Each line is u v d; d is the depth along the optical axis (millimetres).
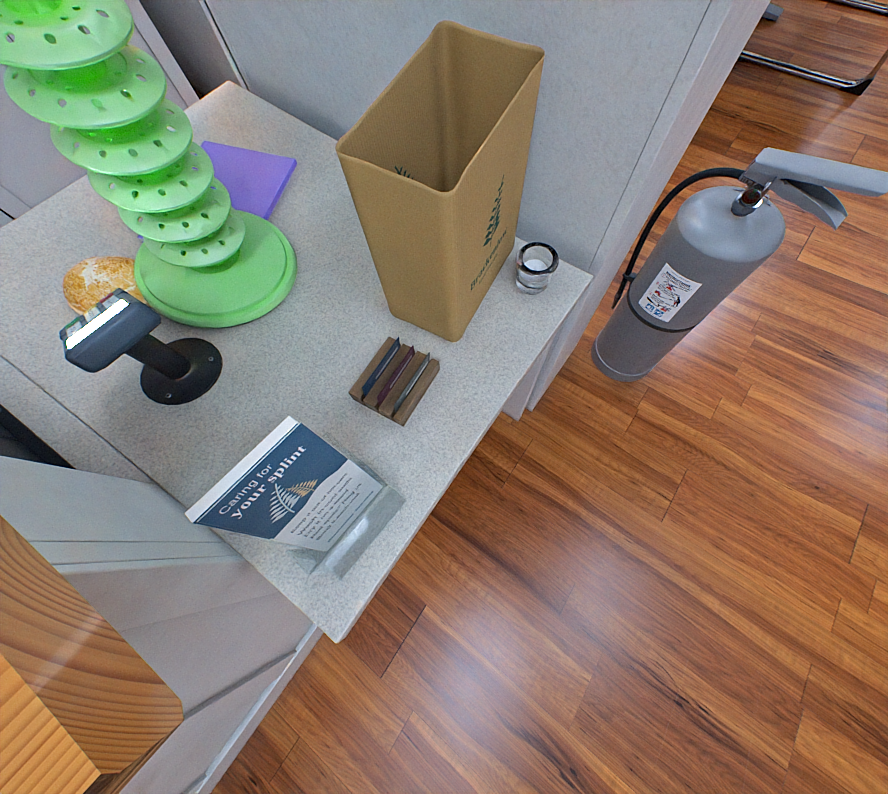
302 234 658
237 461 511
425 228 384
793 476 1216
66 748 137
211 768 881
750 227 795
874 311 1429
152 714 163
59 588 190
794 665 1040
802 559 1130
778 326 1415
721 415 1292
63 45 324
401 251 436
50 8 331
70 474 390
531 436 1274
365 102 671
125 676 170
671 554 1136
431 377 533
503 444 1265
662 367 1362
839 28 2032
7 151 1354
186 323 568
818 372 1345
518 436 1275
